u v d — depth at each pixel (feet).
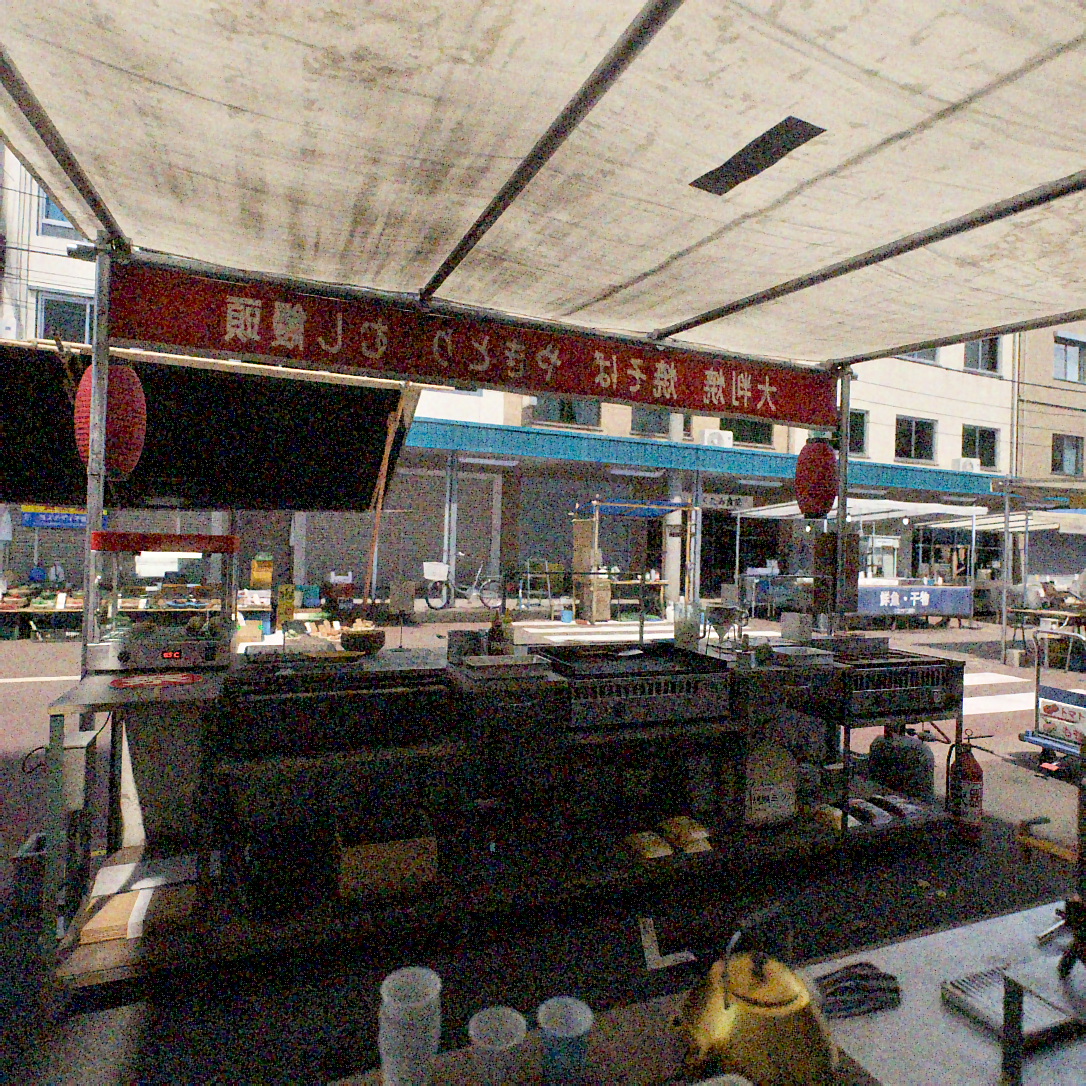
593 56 4.113
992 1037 3.182
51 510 38.012
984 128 4.432
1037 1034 3.126
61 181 6.417
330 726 6.376
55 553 38.626
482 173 5.676
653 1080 2.865
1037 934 4.074
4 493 28.603
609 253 7.122
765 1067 2.651
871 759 11.073
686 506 38.213
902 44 3.625
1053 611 26.032
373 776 8.768
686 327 9.915
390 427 28.065
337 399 26.463
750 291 8.432
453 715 7.231
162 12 3.777
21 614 25.589
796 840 8.463
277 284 8.556
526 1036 3.099
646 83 4.284
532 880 7.243
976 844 9.701
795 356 11.687
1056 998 2.829
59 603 26.089
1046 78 3.868
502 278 8.377
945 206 5.701
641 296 8.551
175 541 6.946
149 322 8.210
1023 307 8.046
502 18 3.699
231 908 6.515
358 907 6.491
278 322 8.760
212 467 28.928
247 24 3.811
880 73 3.883
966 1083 2.898
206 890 5.904
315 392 25.935
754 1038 2.708
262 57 4.075
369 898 6.761
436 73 4.212
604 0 3.590
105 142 5.539
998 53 3.612
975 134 4.513
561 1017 2.973
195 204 6.489
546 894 7.110
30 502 29.877
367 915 6.466
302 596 30.738
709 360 11.262
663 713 7.725
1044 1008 3.291
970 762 9.788
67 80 4.667
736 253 6.897
